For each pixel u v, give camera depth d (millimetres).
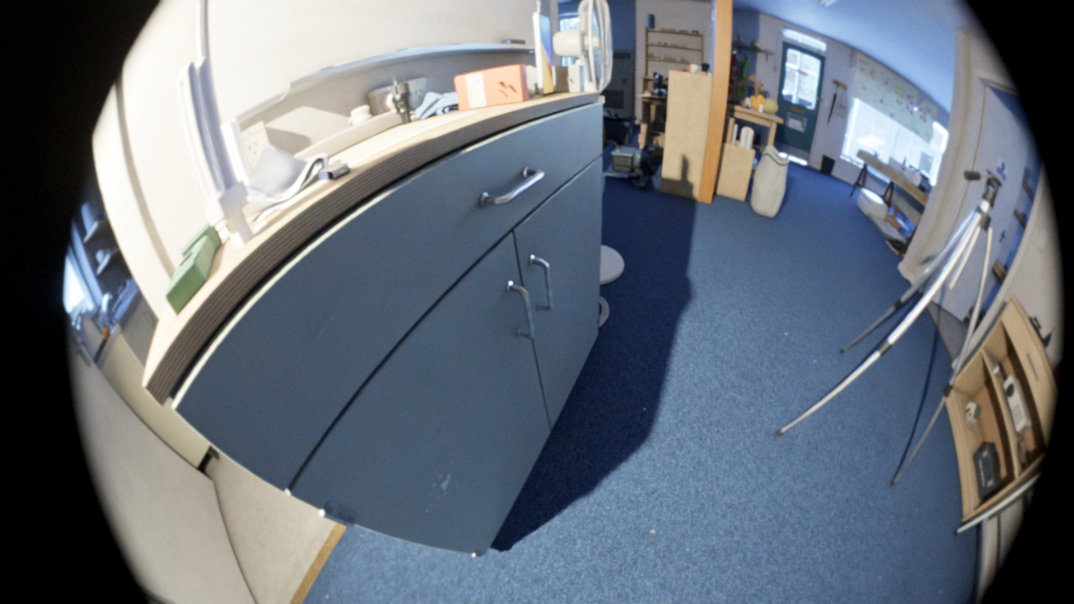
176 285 67
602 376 1039
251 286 115
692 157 1906
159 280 124
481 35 637
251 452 109
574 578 577
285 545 496
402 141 251
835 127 2867
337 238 167
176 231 149
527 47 750
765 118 1851
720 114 1583
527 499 745
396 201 208
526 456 669
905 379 780
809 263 1487
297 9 178
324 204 156
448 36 542
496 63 761
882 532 394
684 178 2044
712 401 926
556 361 702
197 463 476
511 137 324
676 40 3349
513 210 377
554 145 426
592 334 987
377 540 611
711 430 850
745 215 1935
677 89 1618
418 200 230
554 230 512
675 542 620
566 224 554
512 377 500
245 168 224
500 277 391
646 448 836
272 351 130
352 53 348
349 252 180
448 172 252
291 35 205
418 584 535
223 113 163
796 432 782
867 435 680
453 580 560
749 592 461
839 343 1022
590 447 854
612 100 4462
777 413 850
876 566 319
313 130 364
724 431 840
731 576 512
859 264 1487
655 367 1050
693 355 1074
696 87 1548
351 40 328
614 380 1024
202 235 121
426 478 322
